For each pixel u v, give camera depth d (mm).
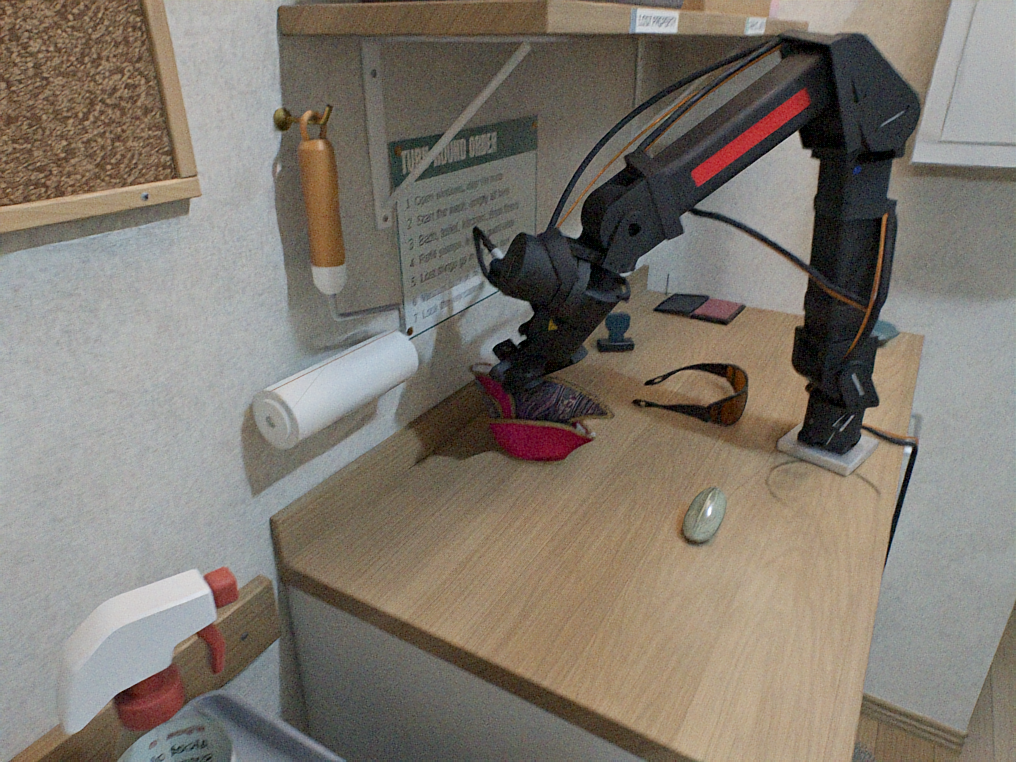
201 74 506
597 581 650
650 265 1400
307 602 687
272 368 622
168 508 562
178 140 485
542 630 597
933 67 1061
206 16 500
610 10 515
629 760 533
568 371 1066
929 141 1011
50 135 422
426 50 707
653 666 563
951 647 1381
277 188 584
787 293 1286
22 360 445
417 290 776
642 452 855
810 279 770
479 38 567
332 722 750
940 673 1412
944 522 1298
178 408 549
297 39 570
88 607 522
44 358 456
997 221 1091
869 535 712
